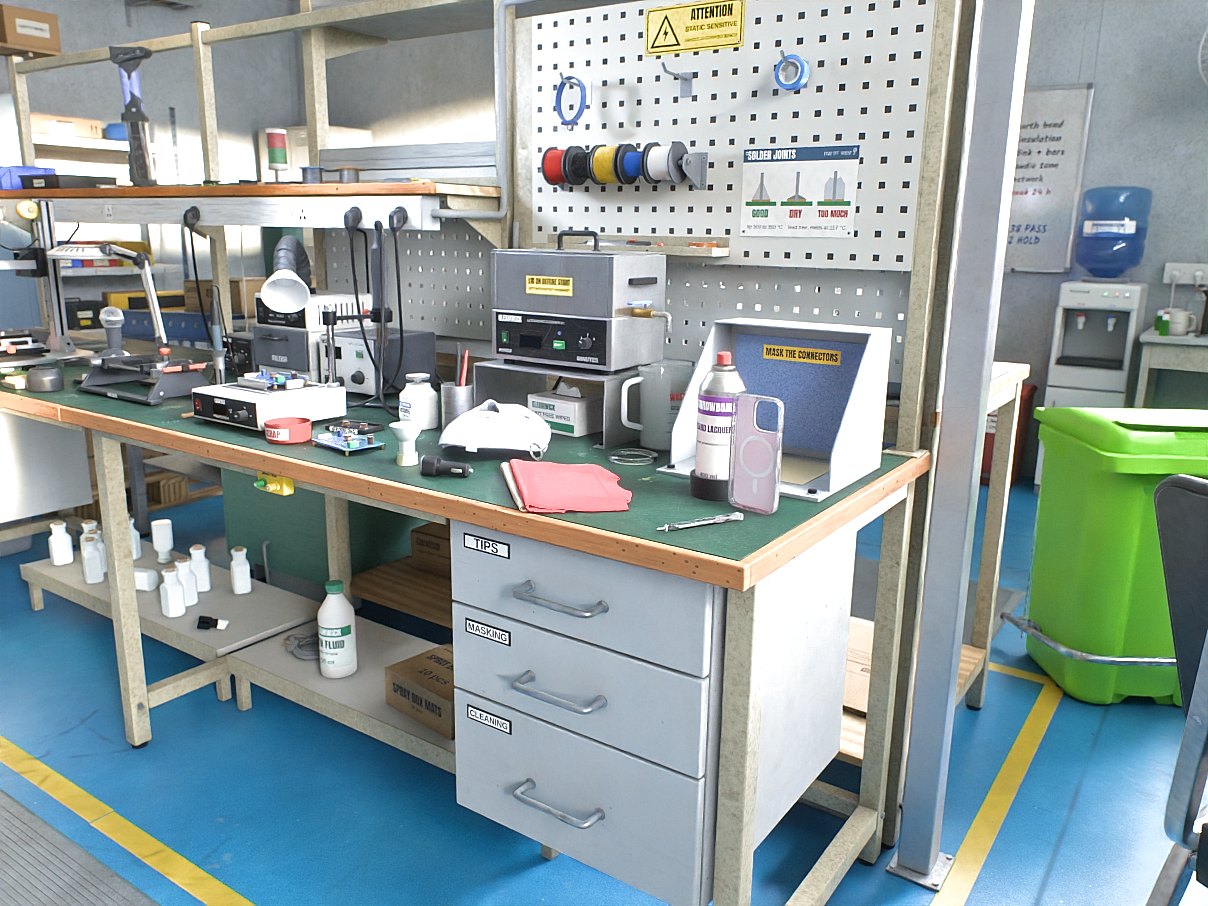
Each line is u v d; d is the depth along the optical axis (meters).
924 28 1.434
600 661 1.215
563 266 1.576
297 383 1.714
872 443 1.430
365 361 1.971
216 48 6.501
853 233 1.552
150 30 6.116
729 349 1.553
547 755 1.302
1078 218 4.274
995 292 1.475
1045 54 4.231
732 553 1.069
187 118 6.403
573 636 1.234
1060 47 4.193
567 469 1.383
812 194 1.579
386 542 2.779
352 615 2.114
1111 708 2.336
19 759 2.036
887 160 1.501
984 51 1.404
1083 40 4.139
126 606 2.005
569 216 1.871
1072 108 4.197
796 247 1.613
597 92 1.782
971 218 1.457
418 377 1.676
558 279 1.586
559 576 1.229
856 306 1.628
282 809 1.875
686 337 1.832
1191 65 3.936
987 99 1.414
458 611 1.352
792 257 1.621
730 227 1.677
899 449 1.577
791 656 1.353
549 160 1.775
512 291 1.648
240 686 2.237
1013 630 2.788
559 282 1.586
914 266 1.508
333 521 2.445
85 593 2.578
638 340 1.612
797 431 1.510
